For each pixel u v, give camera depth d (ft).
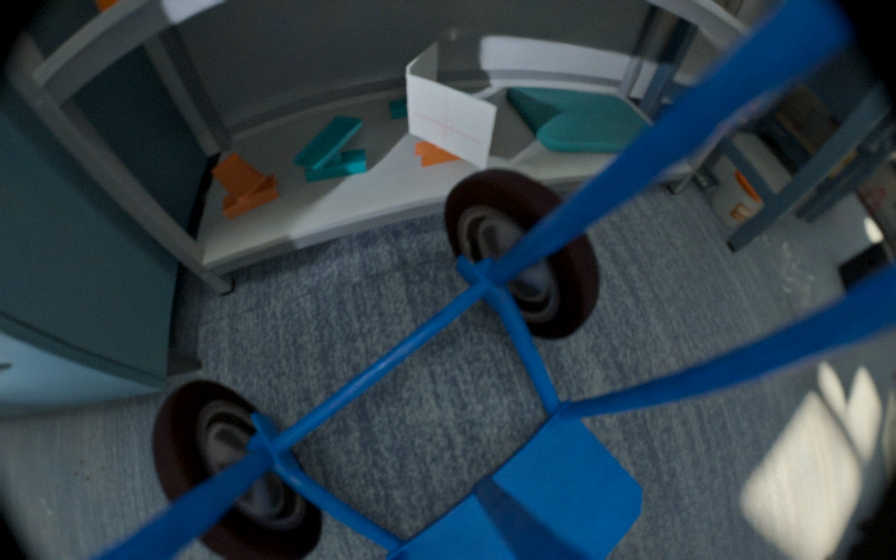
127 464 1.019
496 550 1.028
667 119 0.310
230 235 1.374
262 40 1.238
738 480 1.039
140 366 0.871
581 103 1.900
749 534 0.830
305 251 1.750
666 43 1.727
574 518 1.082
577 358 1.479
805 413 1.144
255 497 0.731
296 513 0.834
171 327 1.483
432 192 1.490
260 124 1.761
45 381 0.506
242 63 1.310
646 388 0.705
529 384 1.421
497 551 1.025
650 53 1.855
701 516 0.984
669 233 1.907
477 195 1.047
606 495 1.123
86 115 0.550
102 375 0.659
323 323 1.546
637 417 1.316
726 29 0.659
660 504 1.069
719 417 1.259
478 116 1.174
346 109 1.895
